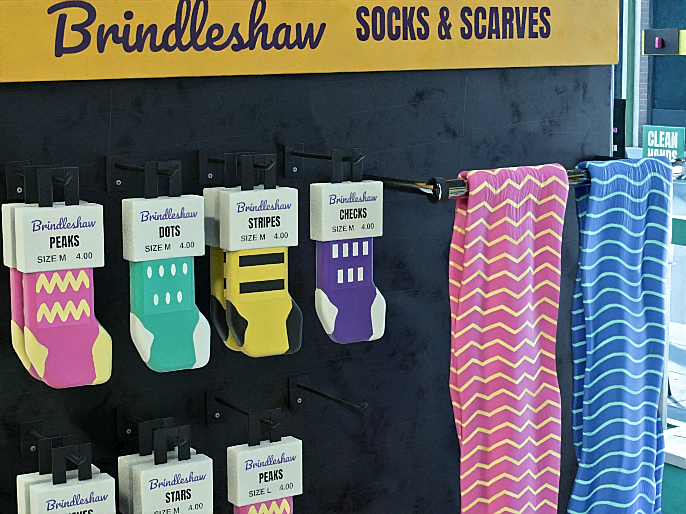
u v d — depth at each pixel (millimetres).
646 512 1872
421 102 1801
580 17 1919
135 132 1582
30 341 1405
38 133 1517
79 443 1593
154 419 1643
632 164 1775
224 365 1687
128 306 1605
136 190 1592
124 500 1538
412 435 1864
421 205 1823
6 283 1519
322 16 1686
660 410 3757
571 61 1920
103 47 1533
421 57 1777
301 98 1699
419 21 1767
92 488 1459
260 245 1535
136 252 1451
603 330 1784
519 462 1714
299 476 1605
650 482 1864
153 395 1638
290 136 1697
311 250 1736
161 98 1594
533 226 1695
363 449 1822
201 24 1597
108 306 1591
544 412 1741
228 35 1618
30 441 1556
